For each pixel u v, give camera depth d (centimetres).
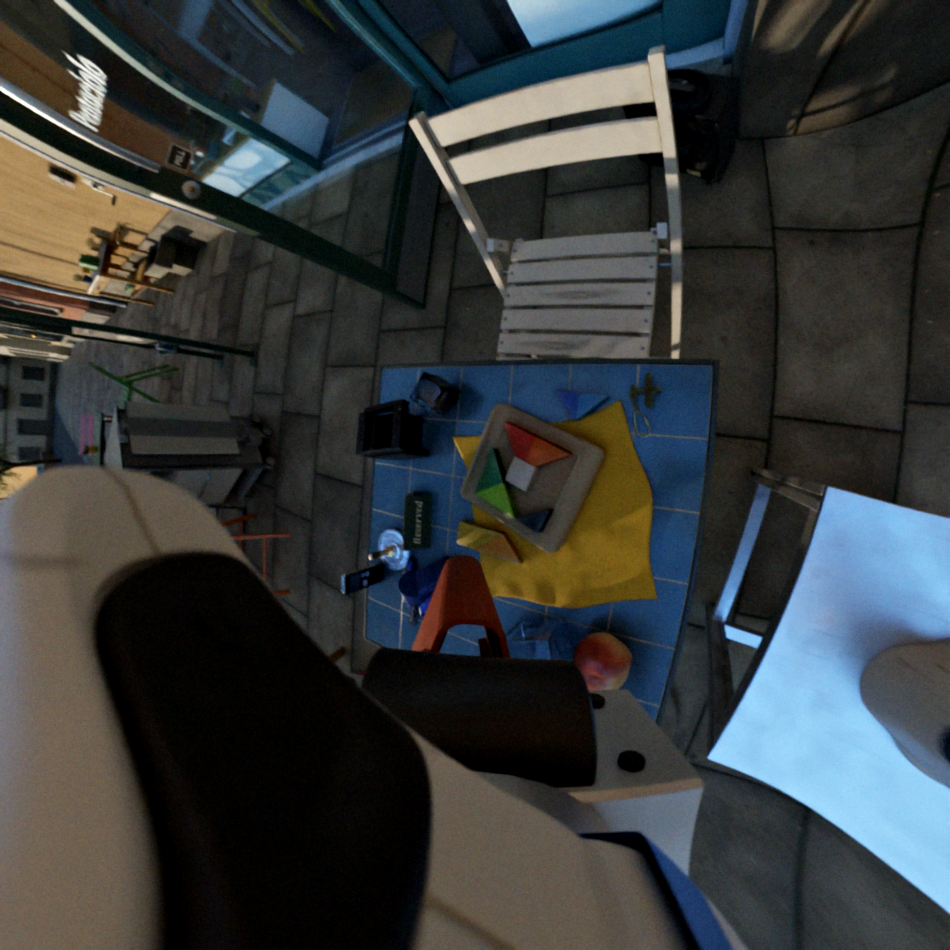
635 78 40.2
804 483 50.0
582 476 50.6
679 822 5.4
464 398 63.6
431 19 167.2
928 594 32.6
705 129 79.3
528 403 57.4
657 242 69.3
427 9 169.5
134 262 349.2
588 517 52.0
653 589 46.8
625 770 6.2
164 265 295.3
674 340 87.4
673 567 45.7
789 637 41.5
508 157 60.8
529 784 5.4
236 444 195.9
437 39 163.2
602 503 51.0
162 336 188.2
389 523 72.4
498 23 117.7
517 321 86.3
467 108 53.9
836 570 38.9
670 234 61.9
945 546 32.0
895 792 33.8
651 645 46.6
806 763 37.9
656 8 89.4
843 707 36.3
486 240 81.9
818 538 40.6
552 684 7.3
